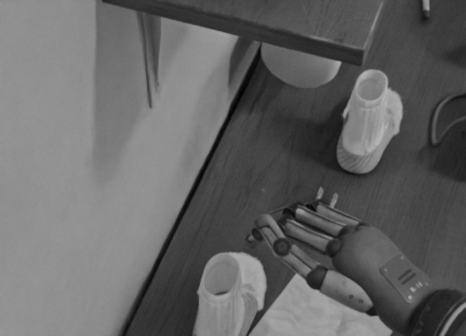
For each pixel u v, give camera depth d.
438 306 0.837
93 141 0.814
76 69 0.741
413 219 1.110
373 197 1.129
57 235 0.794
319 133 1.189
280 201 1.126
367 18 0.711
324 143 1.179
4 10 0.611
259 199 1.127
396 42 1.286
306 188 1.137
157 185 1.020
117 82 0.830
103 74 0.795
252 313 1.009
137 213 0.980
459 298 0.842
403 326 0.855
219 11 0.715
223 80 1.160
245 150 1.172
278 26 0.705
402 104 1.219
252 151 1.171
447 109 1.214
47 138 0.724
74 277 0.858
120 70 0.829
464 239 1.094
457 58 1.269
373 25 0.707
